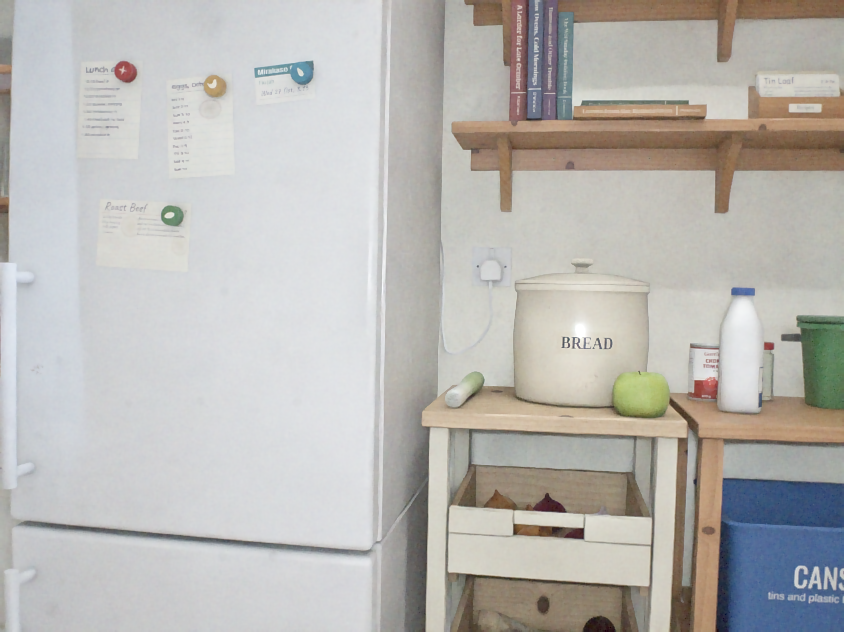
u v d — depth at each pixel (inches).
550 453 68.00
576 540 52.09
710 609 50.55
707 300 65.40
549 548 52.26
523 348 57.87
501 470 66.20
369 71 43.70
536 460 68.23
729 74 64.52
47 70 47.10
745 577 51.10
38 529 48.37
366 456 44.43
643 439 64.37
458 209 68.72
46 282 47.52
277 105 44.67
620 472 64.77
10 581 45.98
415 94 54.48
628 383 51.55
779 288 64.38
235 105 45.10
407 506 55.71
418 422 58.97
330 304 44.49
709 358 59.65
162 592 46.83
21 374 48.01
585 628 61.99
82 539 47.67
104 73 46.43
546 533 54.33
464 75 68.27
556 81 59.85
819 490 62.01
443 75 67.06
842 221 63.37
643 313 56.92
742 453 65.28
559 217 67.27
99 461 47.27
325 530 44.95
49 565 48.10
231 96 45.10
